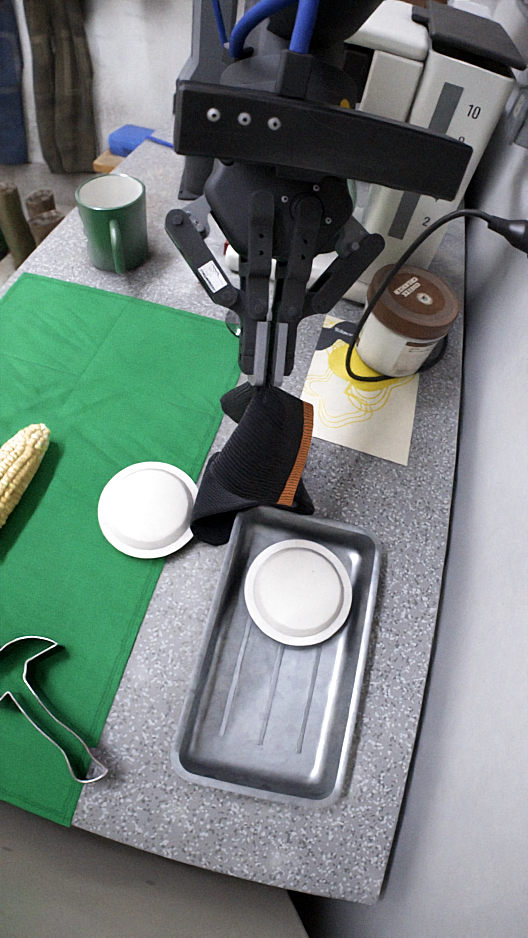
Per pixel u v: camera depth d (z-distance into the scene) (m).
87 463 0.431
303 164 0.166
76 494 0.416
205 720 0.345
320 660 0.377
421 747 0.394
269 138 0.157
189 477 0.425
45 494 0.412
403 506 0.455
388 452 0.480
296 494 0.386
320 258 0.550
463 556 0.457
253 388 0.296
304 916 0.477
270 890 0.352
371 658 0.386
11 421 0.440
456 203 0.421
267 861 0.303
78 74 1.420
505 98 0.320
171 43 1.291
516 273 0.512
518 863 0.216
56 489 0.415
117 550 0.399
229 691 0.357
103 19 1.243
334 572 0.393
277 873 0.300
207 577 0.400
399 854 0.346
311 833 0.317
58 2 1.177
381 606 0.408
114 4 1.193
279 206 0.232
